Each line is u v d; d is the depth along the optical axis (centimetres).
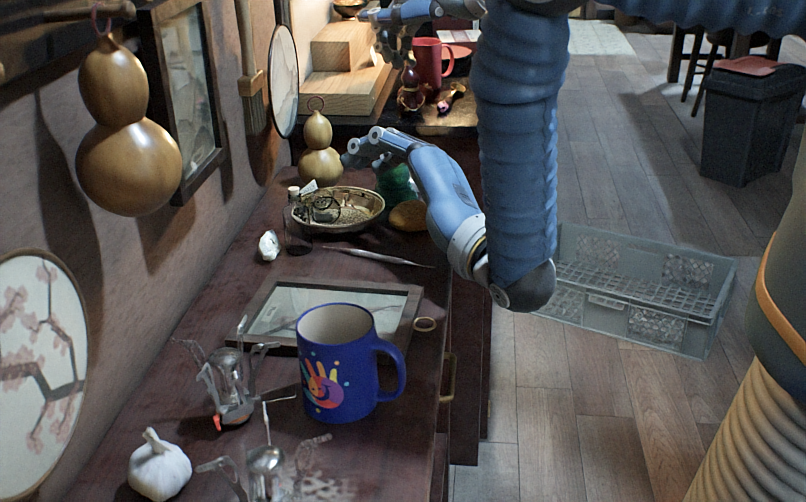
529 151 77.8
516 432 196.6
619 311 229.5
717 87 318.5
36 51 63.4
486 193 84.0
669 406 204.5
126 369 85.2
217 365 76.6
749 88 308.1
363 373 78.6
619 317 230.3
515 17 67.5
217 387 86.2
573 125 407.8
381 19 151.2
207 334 95.6
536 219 84.2
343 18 181.0
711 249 282.1
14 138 63.6
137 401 84.2
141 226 87.7
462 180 107.8
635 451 189.6
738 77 312.4
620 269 266.2
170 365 90.0
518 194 81.3
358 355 77.1
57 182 70.2
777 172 345.6
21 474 57.5
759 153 330.3
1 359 54.7
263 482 60.5
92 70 64.0
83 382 66.1
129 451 77.3
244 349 91.9
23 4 61.4
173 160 69.1
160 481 69.0
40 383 59.6
